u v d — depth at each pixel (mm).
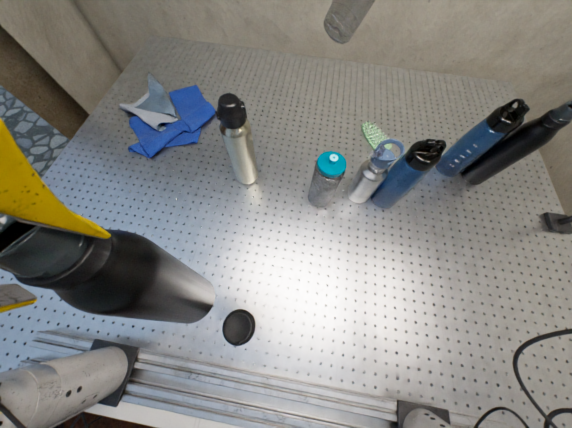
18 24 847
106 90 1251
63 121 1383
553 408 444
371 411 410
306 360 467
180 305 235
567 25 832
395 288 534
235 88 819
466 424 406
